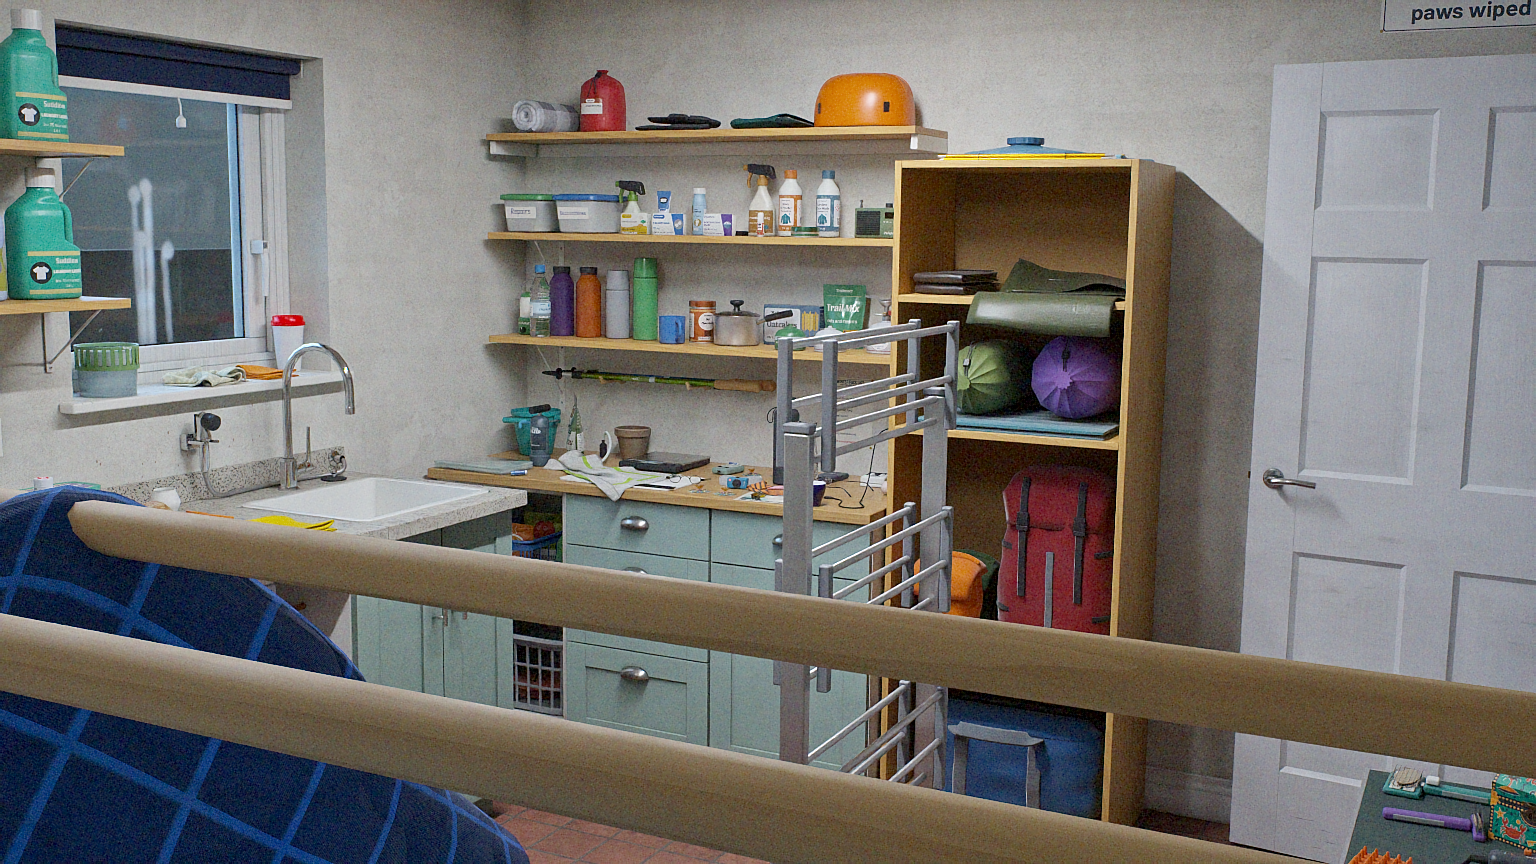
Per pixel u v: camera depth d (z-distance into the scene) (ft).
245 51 12.685
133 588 1.388
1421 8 11.917
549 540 15.060
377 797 1.548
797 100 14.424
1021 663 0.981
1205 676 0.930
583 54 15.436
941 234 13.463
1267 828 12.672
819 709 13.140
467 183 15.061
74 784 1.319
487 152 15.316
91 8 10.986
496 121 15.413
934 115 13.827
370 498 13.215
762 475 14.507
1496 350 11.367
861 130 13.258
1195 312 12.979
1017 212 13.488
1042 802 12.763
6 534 1.357
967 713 13.159
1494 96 11.181
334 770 1.503
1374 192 11.701
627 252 15.473
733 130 13.822
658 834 0.759
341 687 0.854
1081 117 13.225
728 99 14.753
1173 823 13.313
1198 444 13.097
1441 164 11.419
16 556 1.348
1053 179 13.308
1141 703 0.949
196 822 1.388
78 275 10.404
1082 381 12.189
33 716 1.311
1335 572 12.168
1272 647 12.485
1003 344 12.987
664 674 13.797
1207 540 13.158
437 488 12.909
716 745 13.633
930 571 9.262
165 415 11.866
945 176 13.447
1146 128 12.985
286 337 13.254
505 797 0.792
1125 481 11.977
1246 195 12.679
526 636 14.769
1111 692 0.956
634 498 13.644
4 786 1.290
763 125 13.784
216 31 12.046
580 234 14.699
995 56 13.507
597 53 15.360
